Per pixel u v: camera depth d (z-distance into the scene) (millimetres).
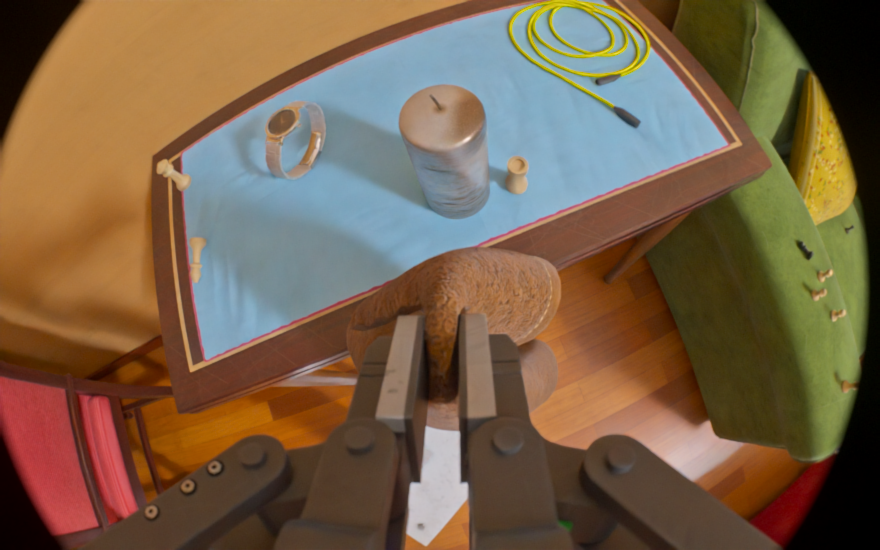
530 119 427
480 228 406
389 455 61
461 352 85
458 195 358
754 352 615
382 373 87
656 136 397
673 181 382
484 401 72
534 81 439
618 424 996
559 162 409
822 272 431
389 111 461
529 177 410
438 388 96
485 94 445
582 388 1040
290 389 1179
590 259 1120
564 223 393
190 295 450
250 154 484
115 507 683
